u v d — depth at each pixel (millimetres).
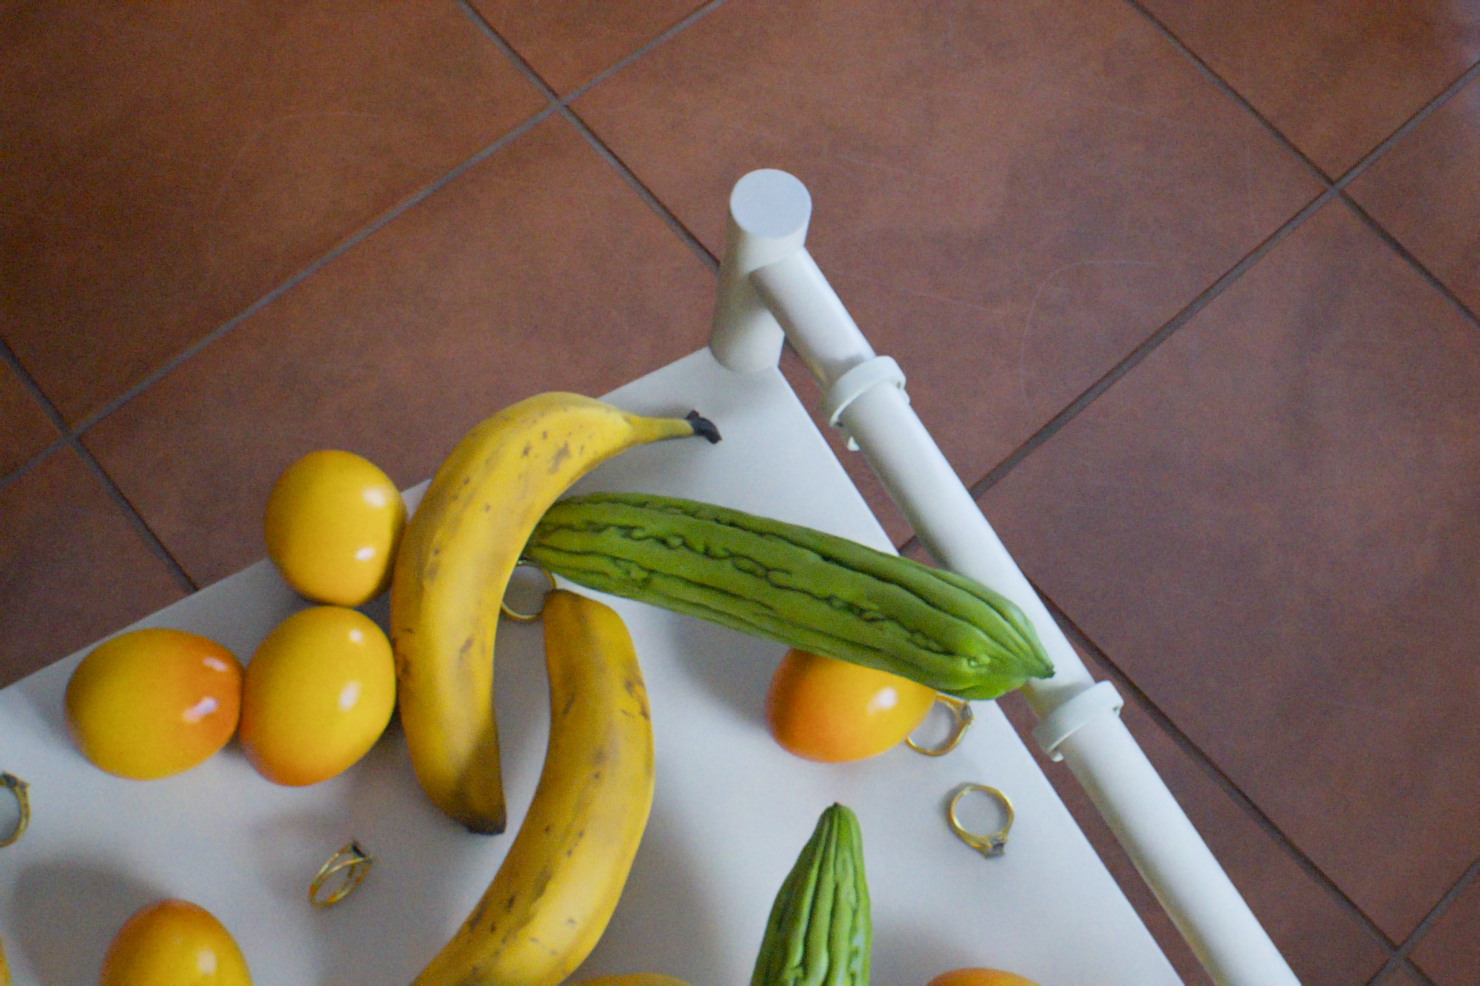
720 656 634
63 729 573
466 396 1187
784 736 598
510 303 1221
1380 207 1407
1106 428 1278
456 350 1198
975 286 1302
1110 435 1277
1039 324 1301
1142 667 1211
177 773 558
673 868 601
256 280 1186
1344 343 1349
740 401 676
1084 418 1278
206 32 1253
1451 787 1222
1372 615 1262
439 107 1269
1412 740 1230
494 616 590
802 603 578
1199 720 1204
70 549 1086
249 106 1237
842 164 1320
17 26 1223
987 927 615
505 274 1229
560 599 611
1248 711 1214
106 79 1221
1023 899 622
